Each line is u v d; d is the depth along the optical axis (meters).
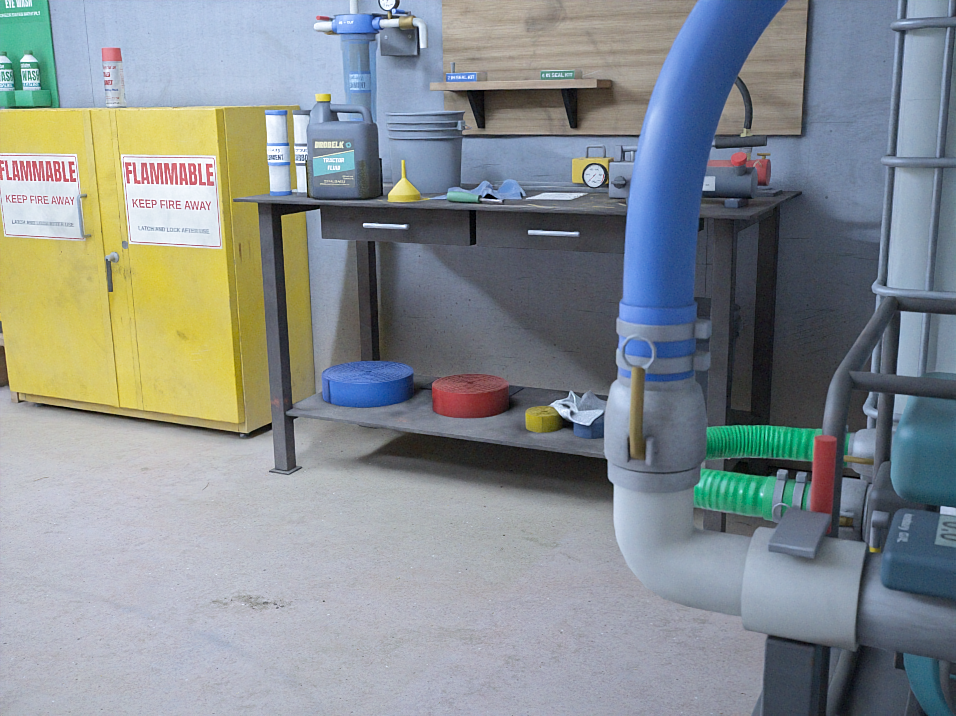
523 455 3.544
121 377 3.871
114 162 3.663
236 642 2.356
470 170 3.598
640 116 3.290
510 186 3.177
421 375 3.779
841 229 3.126
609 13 3.261
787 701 0.873
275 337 3.310
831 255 3.155
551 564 2.721
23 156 3.838
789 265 3.214
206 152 3.484
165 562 2.769
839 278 3.159
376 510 3.094
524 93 3.436
